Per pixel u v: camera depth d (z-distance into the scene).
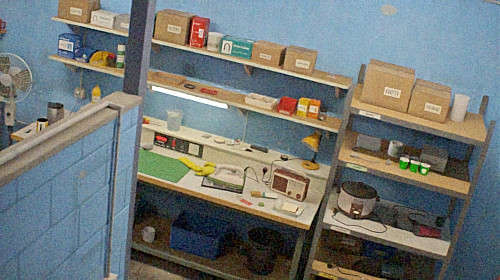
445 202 4.223
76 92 4.738
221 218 4.801
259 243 4.539
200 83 4.467
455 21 3.810
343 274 4.013
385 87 3.623
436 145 4.113
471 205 4.173
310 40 4.137
